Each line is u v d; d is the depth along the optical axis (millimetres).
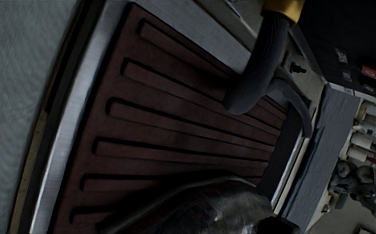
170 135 194
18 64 86
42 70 96
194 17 181
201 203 197
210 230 187
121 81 147
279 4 116
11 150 93
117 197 173
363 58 183
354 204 1766
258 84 122
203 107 209
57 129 134
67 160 142
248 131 291
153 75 158
